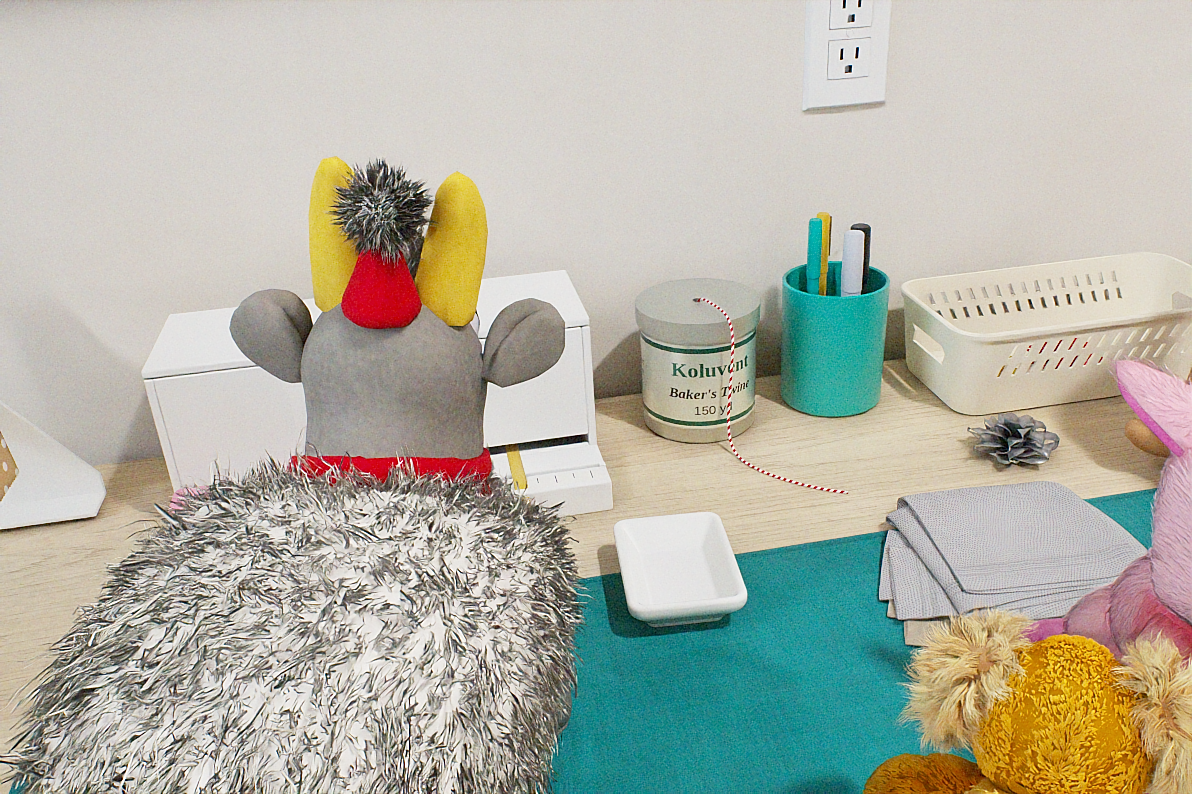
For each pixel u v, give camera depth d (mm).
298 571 361
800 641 600
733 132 836
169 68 739
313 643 329
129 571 385
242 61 746
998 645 391
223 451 721
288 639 337
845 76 828
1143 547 637
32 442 755
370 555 372
